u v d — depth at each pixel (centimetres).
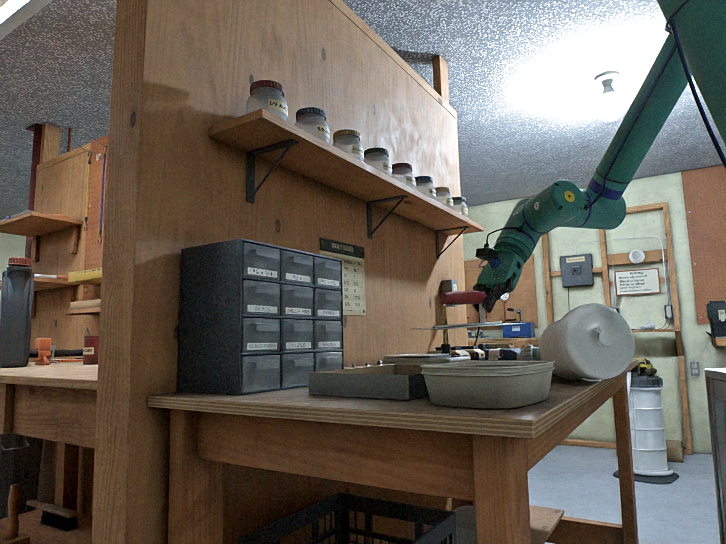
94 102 260.3
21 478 219.1
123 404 83.1
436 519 106.8
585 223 128.9
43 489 243.5
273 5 122.9
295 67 128.3
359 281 144.8
